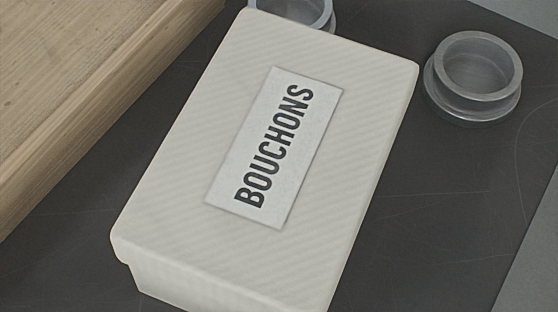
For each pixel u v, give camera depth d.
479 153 0.535
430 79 0.551
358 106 0.456
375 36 0.588
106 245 0.488
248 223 0.412
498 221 0.507
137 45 0.511
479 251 0.495
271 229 0.411
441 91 0.538
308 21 0.582
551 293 1.362
